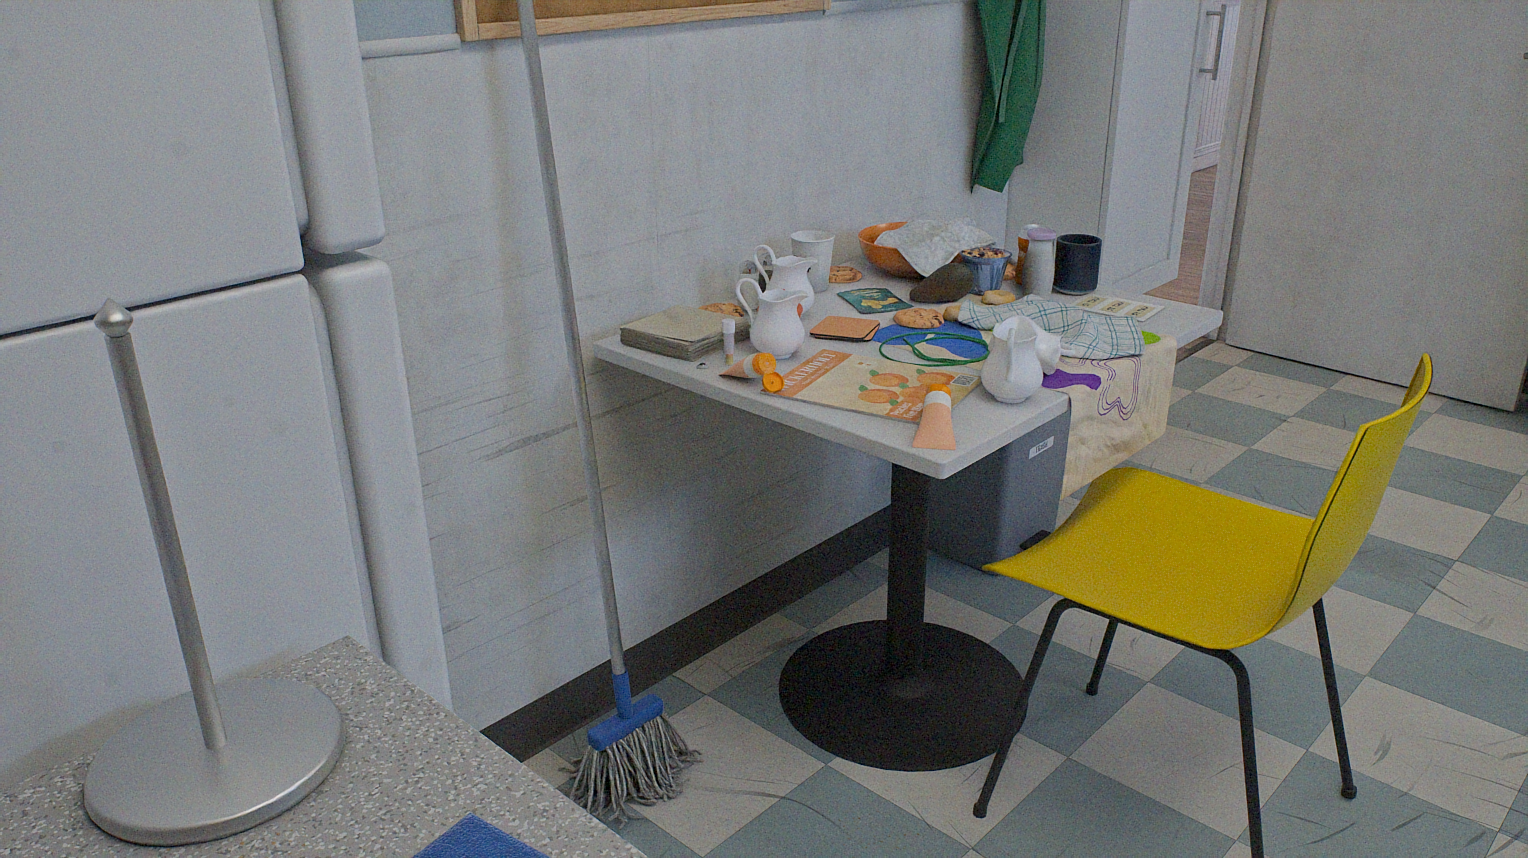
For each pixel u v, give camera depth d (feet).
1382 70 11.420
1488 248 11.214
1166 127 9.028
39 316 2.192
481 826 2.129
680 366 5.950
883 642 7.874
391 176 5.308
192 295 2.415
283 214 2.481
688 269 6.835
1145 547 6.133
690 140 6.579
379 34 5.090
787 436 7.937
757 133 6.954
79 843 2.111
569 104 5.915
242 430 2.541
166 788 2.180
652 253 6.595
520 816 2.164
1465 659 7.720
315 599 2.784
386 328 2.731
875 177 7.889
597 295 6.383
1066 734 7.048
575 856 2.070
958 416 5.320
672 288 6.782
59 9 2.085
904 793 6.585
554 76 5.805
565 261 5.690
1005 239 9.296
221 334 2.452
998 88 8.175
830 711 7.202
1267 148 12.415
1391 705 7.278
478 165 5.624
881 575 8.776
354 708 2.467
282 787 2.184
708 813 6.452
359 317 2.673
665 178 6.518
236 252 2.429
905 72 7.825
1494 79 10.782
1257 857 5.436
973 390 5.603
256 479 2.595
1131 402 6.047
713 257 6.960
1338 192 12.035
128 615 2.466
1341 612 8.253
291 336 2.566
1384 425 4.729
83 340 2.259
